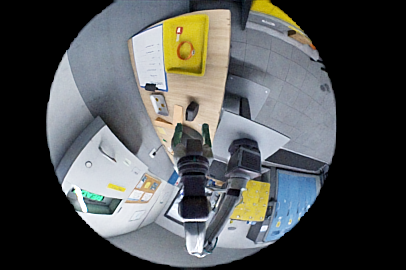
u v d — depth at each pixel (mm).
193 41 203
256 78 812
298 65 362
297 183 882
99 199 199
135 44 261
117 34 183
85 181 124
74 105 147
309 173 843
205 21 140
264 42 470
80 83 147
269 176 1466
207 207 90
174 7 305
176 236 841
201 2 354
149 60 308
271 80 716
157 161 920
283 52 406
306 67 286
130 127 510
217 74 257
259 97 931
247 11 160
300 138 813
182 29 177
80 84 149
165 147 952
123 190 322
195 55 236
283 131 990
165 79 353
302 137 775
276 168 1517
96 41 115
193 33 182
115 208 242
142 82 422
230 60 826
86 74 159
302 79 417
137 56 310
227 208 228
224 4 306
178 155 171
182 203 97
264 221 646
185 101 396
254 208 986
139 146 625
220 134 579
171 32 195
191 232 68
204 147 192
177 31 185
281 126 971
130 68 370
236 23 461
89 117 237
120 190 301
